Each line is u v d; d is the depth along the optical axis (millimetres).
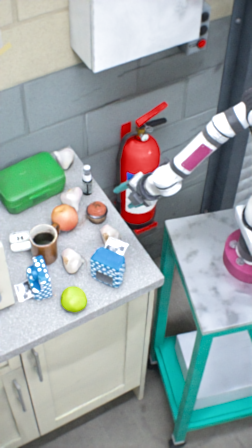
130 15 1691
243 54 2233
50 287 1740
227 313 1736
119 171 2210
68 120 2074
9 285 1676
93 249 1885
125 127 2234
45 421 2220
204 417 2282
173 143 2452
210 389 2244
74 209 1896
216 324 1714
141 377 2388
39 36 1775
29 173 1965
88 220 1952
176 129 2402
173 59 2125
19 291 1788
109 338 2033
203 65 2225
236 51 2252
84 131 2151
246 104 1369
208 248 1871
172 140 2436
